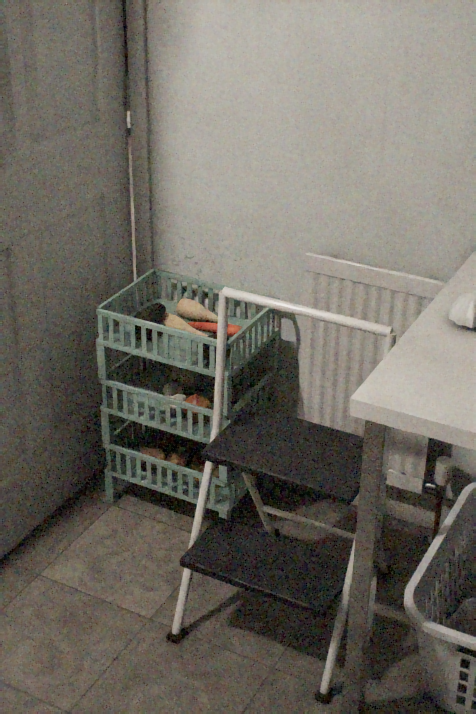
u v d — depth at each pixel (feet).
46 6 7.680
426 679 7.537
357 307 8.436
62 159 8.288
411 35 7.506
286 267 8.871
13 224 7.940
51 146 8.125
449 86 7.537
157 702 7.566
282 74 8.116
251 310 9.021
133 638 8.119
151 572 8.784
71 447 9.443
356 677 7.208
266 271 8.985
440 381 6.253
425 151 7.838
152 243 9.437
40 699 7.577
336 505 9.602
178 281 9.261
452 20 7.322
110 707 7.521
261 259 8.956
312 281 8.519
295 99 8.156
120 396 9.235
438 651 7.189
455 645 7.063
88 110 8.471
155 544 9.099
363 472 6.405
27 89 7.756
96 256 9.078
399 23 7.509
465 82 7.469
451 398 6.087
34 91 7.811
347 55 7.799
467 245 8.006
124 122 8.936
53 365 8.929
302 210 8.558
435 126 7.717
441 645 7.133
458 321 6.793
